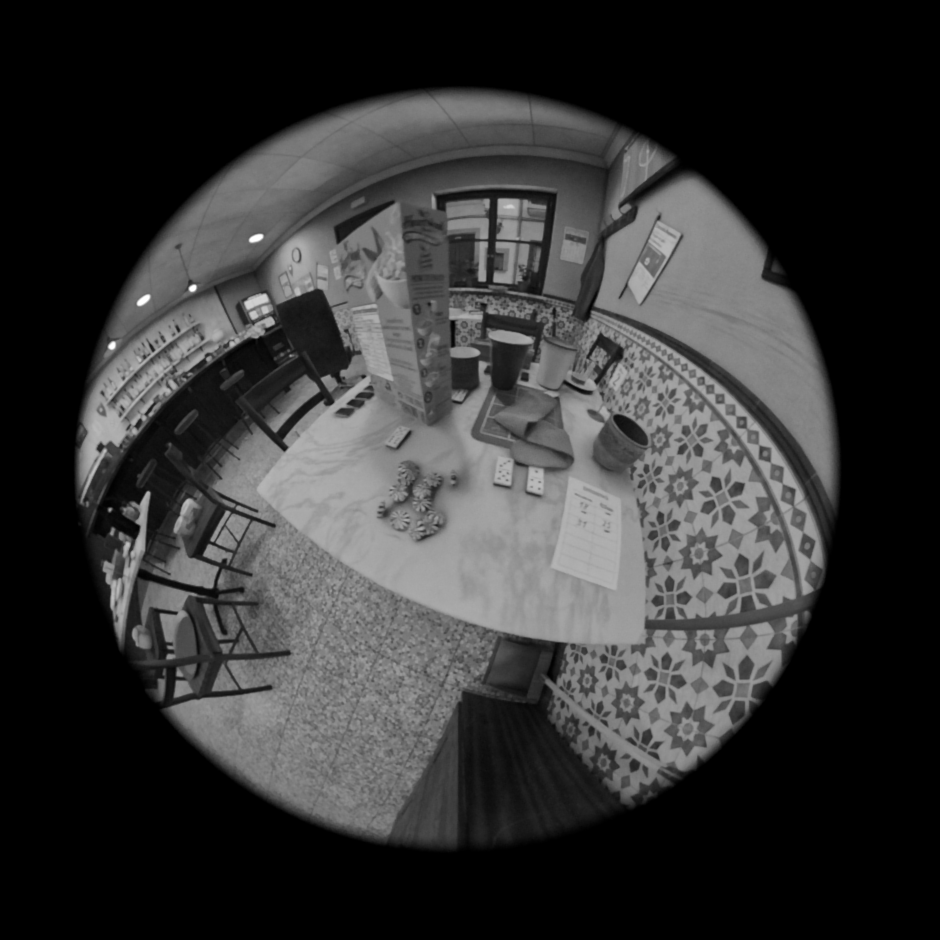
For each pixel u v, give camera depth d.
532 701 0.412
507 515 0.223
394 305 0.169
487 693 0.459
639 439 0.225
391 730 0.319
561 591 0.164
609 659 0.288
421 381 0.248
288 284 1.598
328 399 0.675
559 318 1.492
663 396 0.392
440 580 0.178
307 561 0.788
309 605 0.648
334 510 0.224
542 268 1.183
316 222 0.800
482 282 1.516
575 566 0.179
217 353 0.853
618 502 0.226
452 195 0.699
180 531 0.296
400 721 0.357
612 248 0.516
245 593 0.588
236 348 1.023
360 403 0.364
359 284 0.169
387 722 0.345
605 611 0.142
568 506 0.226
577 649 0.440
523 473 0.261
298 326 0.920
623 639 0.116
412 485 0.250
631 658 0.225
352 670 0.489
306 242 1.031
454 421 0.330
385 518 0.220
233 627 0.430
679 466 0.314
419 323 0.184
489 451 0.286
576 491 0.240
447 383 0.296
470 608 0.160
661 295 0.296
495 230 0.979
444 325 0.214
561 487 0.246
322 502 0.231
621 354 0.662
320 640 0.550
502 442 0.295
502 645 0.594
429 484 0.242
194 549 0.331
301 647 0.503
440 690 0.472
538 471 0.252
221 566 0.472
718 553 0.143
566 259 0.961
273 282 1.516
